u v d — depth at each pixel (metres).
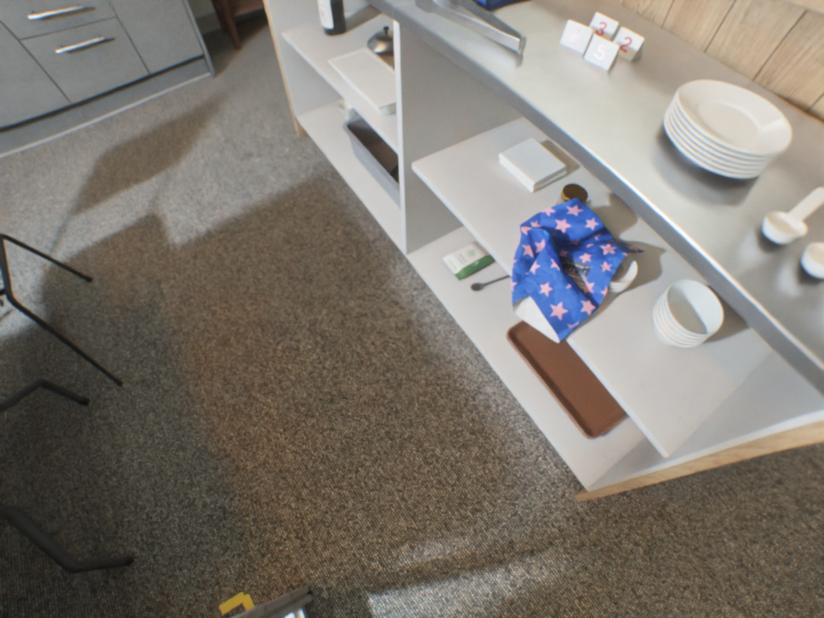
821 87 0.548
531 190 1.003
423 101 0.913
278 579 1.021
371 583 1.023
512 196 1.001
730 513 1.093
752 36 0.585
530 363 1.166
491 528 1.094
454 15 0.645
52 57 1.628
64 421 1.208
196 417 1.231
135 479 1.132
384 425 1.233
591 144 0.514
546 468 1.172
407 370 1.317
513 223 0.960
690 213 0.461
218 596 0.994
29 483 1.116
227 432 1.212
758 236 0.447
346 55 1.209
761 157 0.445
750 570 1.022
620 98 0.568
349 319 1.400
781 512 1.092
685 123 0.472
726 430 0.578
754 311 0.409
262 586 1.011
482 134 1.111
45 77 1.662
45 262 1.514
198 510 1.099
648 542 1.064
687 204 0.468
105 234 1.581
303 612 0.880
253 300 1.432
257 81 2.079
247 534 1.074
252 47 2.263
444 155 1.067
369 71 1.164
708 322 0.749
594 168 0.518
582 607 0.990
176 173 1.744
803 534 1.064
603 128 0.531
